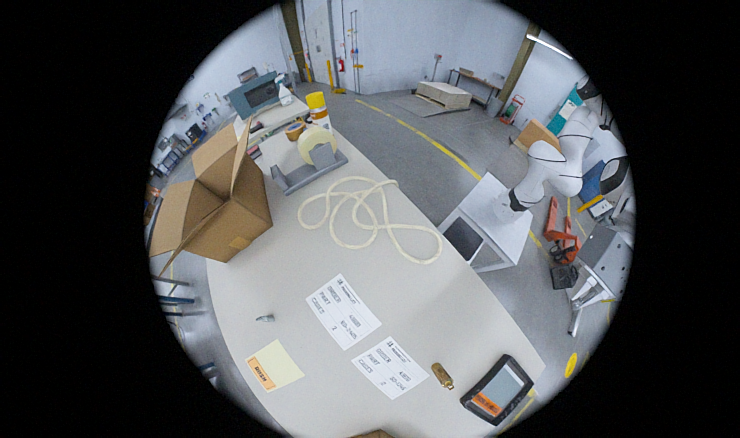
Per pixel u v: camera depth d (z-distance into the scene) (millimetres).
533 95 2014
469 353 215
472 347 222
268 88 670
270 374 148
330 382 172
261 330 204
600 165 1134
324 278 288
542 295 965
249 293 242
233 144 275
